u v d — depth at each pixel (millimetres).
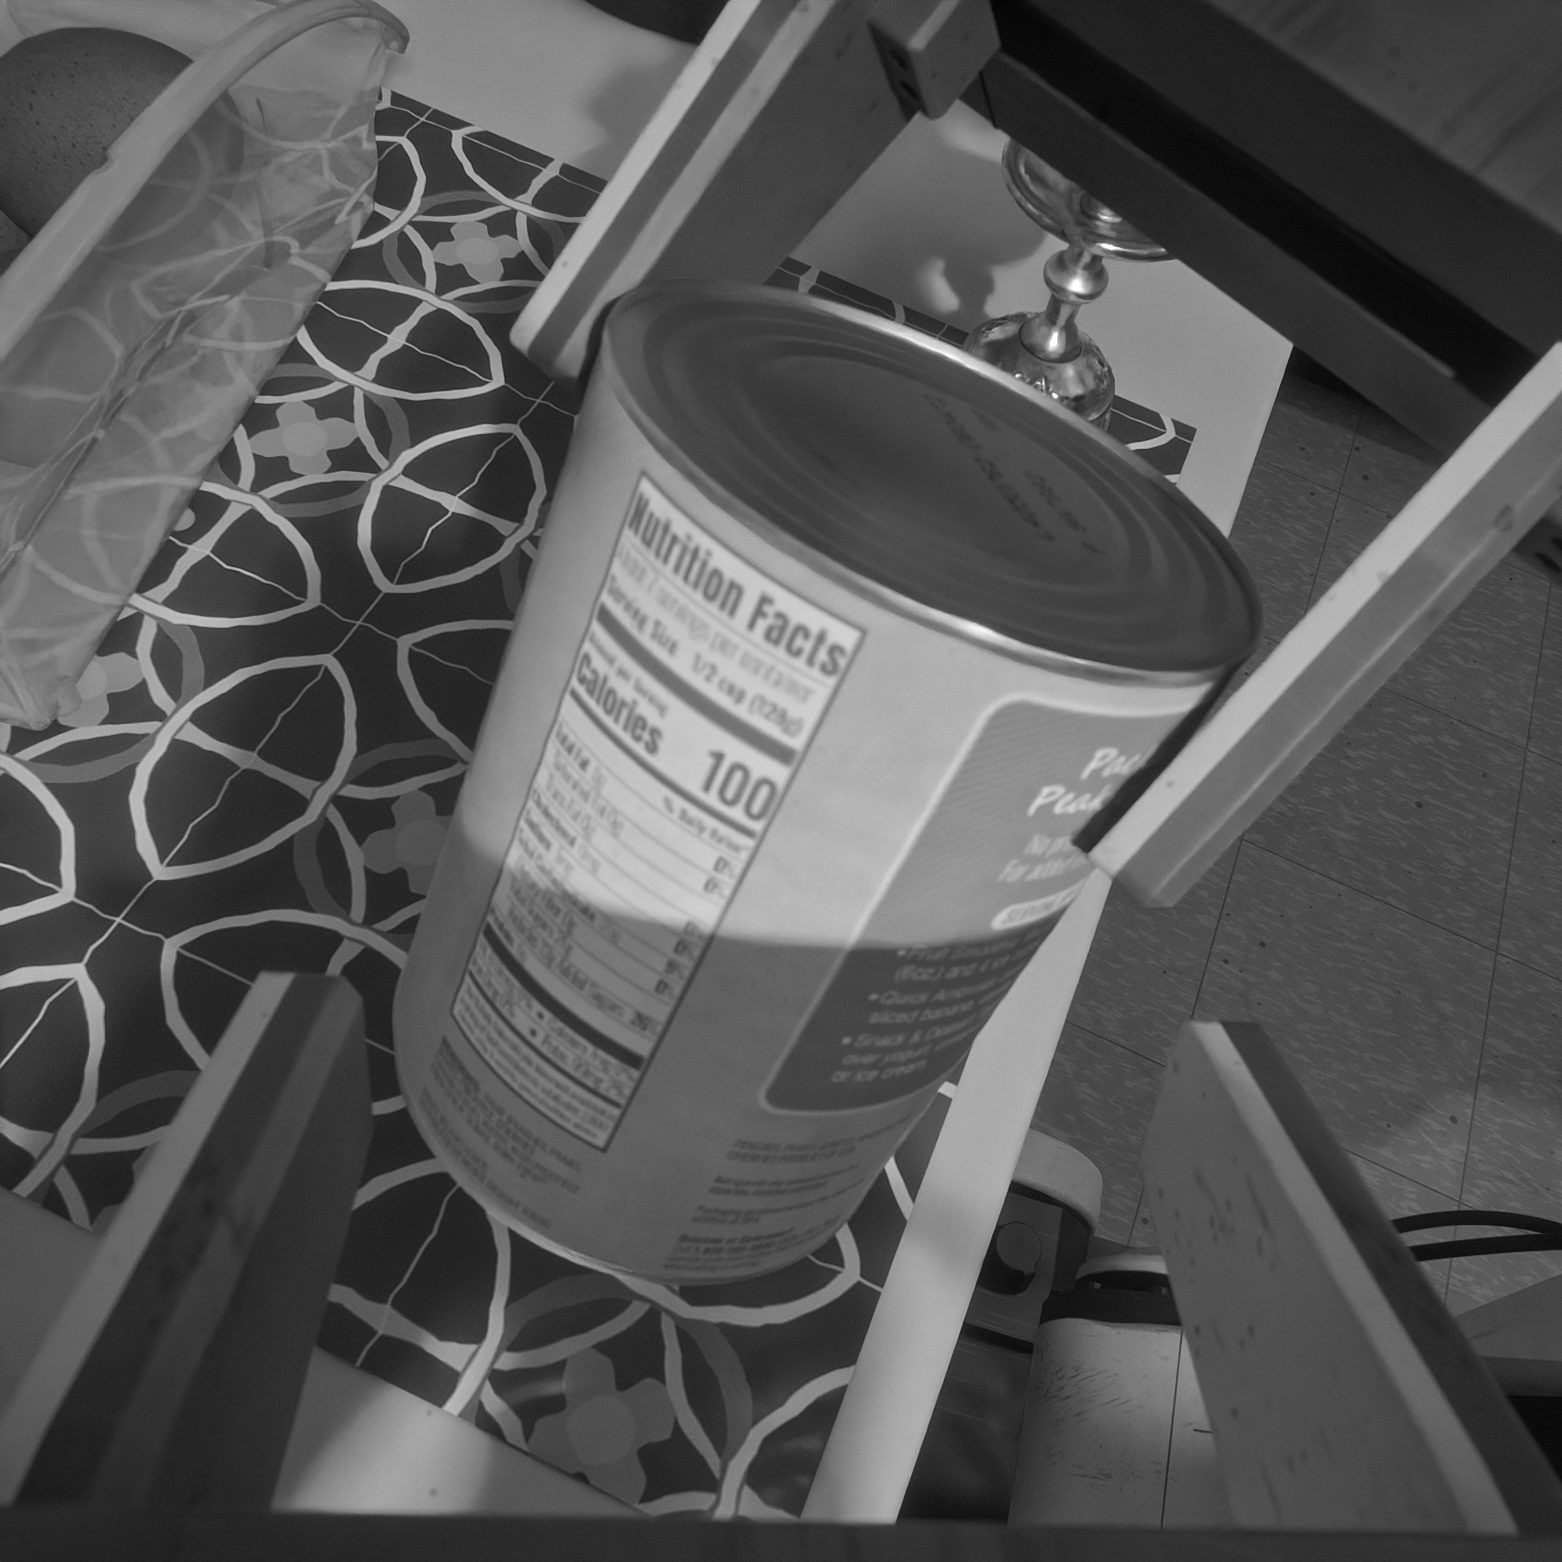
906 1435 312
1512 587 1800
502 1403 301
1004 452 152
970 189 553
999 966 149
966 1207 341
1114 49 134
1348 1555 66
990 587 124
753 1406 309
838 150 158
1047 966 379
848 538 119
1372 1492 91
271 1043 112
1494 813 1602
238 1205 95
